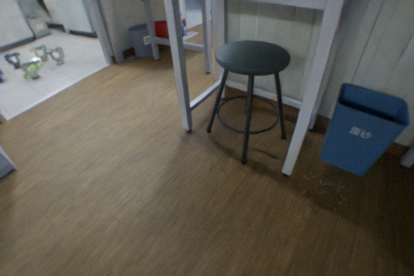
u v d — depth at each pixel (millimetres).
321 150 983
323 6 487
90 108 1451
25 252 742
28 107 1537
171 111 1358
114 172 1023
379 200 818
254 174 972
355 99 903
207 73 1692
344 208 810
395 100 802
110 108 1431
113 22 1787
